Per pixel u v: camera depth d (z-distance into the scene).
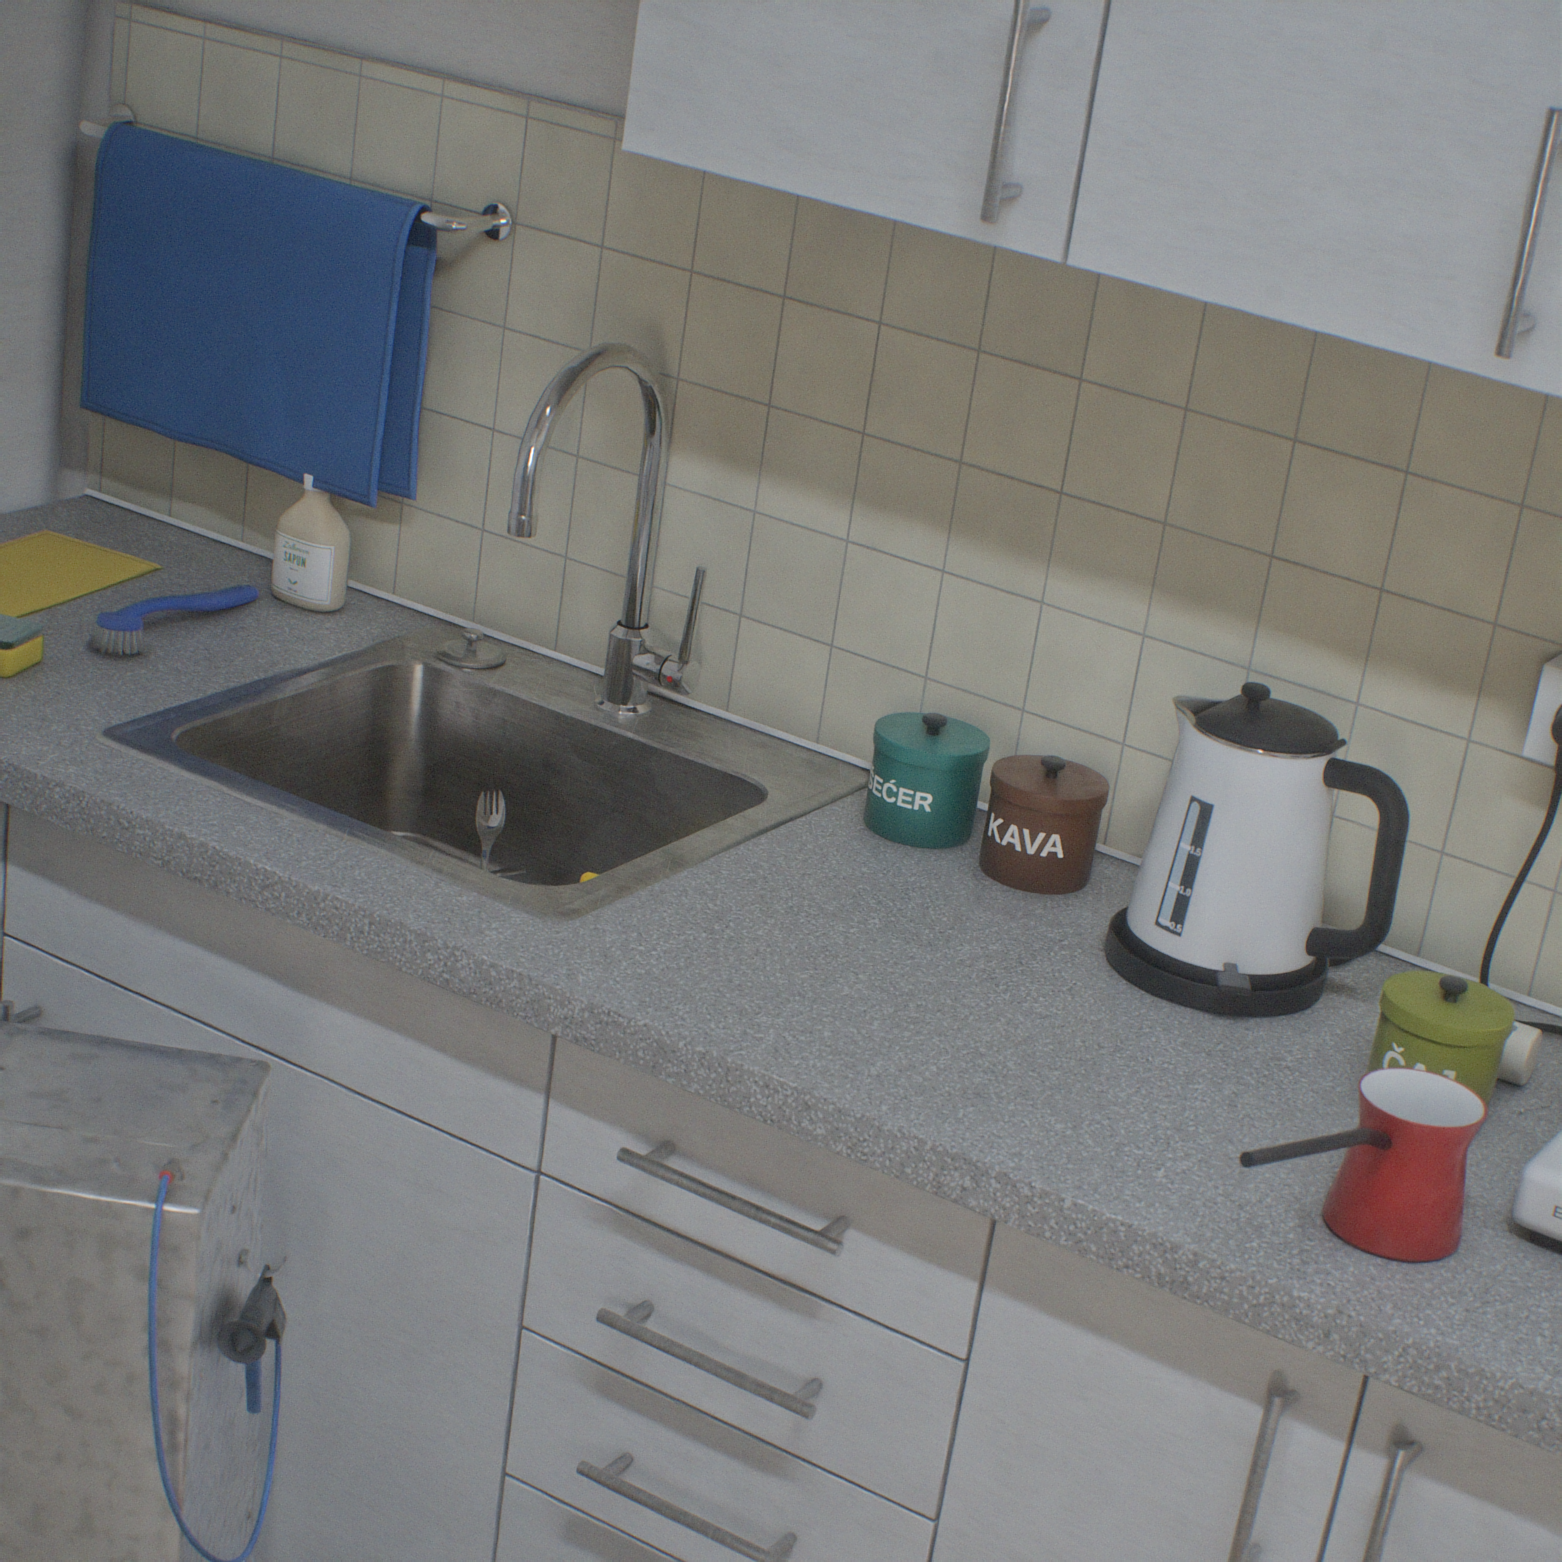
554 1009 2.382
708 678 2.956
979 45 2.281
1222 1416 2.207
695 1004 2.379
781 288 2.796
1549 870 2.556
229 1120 2.257
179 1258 2.154
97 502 3.304
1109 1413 2.259
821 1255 2.360
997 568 2.757
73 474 3.339
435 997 2.498
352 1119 2.585
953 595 2.788
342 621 3.062
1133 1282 2.217
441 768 3.004
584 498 2.975
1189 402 2.614
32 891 2.718
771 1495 2.453
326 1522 2.738
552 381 2.679
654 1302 2.462
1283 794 2.449
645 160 2.835
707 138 2.427
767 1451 2.442
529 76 2.888
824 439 2.815
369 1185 2.595
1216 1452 2.218
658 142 2.452
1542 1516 2.091
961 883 2.669
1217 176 2.211
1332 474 2.563
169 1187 2.158
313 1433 2.715
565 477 2.981
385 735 2.993
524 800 2.960
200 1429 2.265
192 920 2.622
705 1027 2.345
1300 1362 2.161
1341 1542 2.183
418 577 3.111
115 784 2.614
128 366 3.128
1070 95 2.254
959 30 2.287
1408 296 2.160
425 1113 2.538
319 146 3.030
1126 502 2.672
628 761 2.887
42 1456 2.225
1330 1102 2.375
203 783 2.642
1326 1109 2.363
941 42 2.297
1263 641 2.639
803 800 2.786
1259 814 2.452
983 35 2.277
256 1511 2.784
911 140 2.333
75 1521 2.246
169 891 2.627
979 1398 2.318
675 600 2.951
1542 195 2.047
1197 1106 2.337
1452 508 2.516
